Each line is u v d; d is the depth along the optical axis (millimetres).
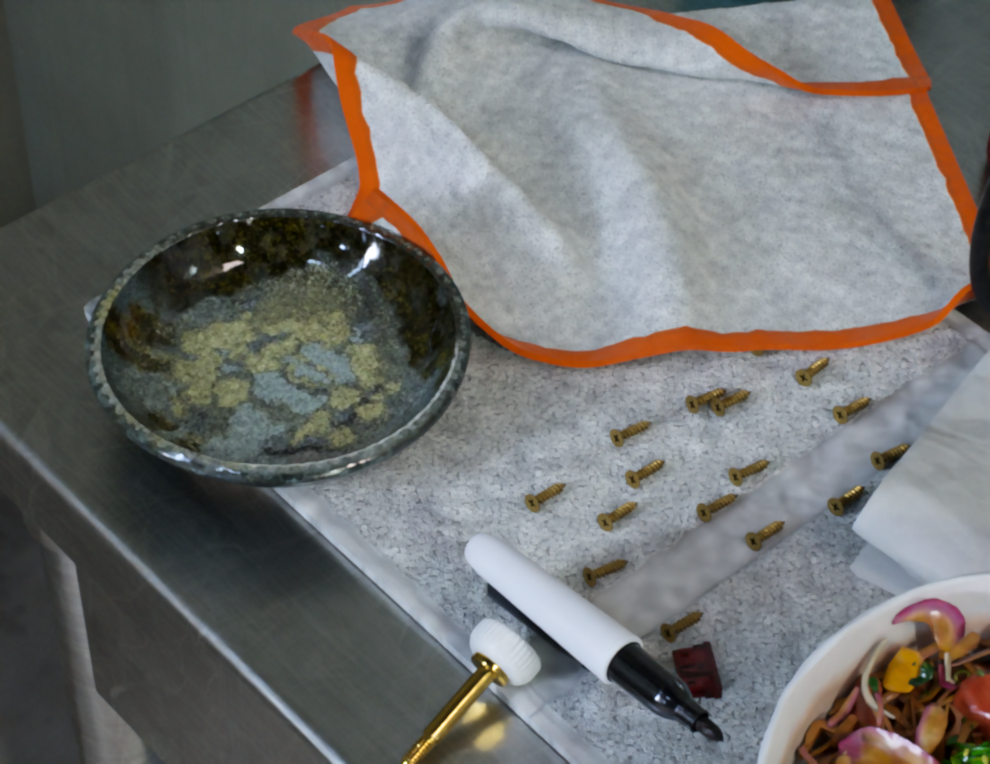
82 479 887
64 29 1851
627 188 959
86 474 888
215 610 848
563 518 870
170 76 1755
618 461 889
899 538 833
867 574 851
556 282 940
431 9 1060
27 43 1914
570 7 1033
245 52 1655
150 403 887
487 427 899
